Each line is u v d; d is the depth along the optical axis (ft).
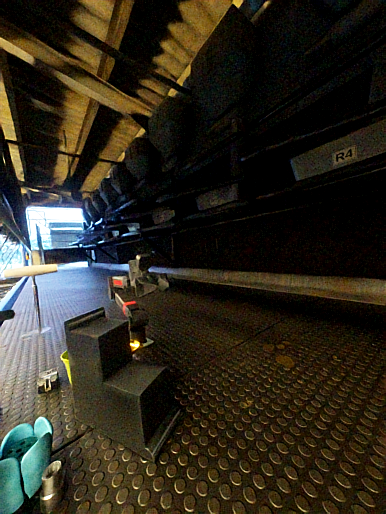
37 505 1.068
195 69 5.126
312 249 4.349
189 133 6.778
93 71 7.002
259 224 5.314
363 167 2.426
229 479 1.075
